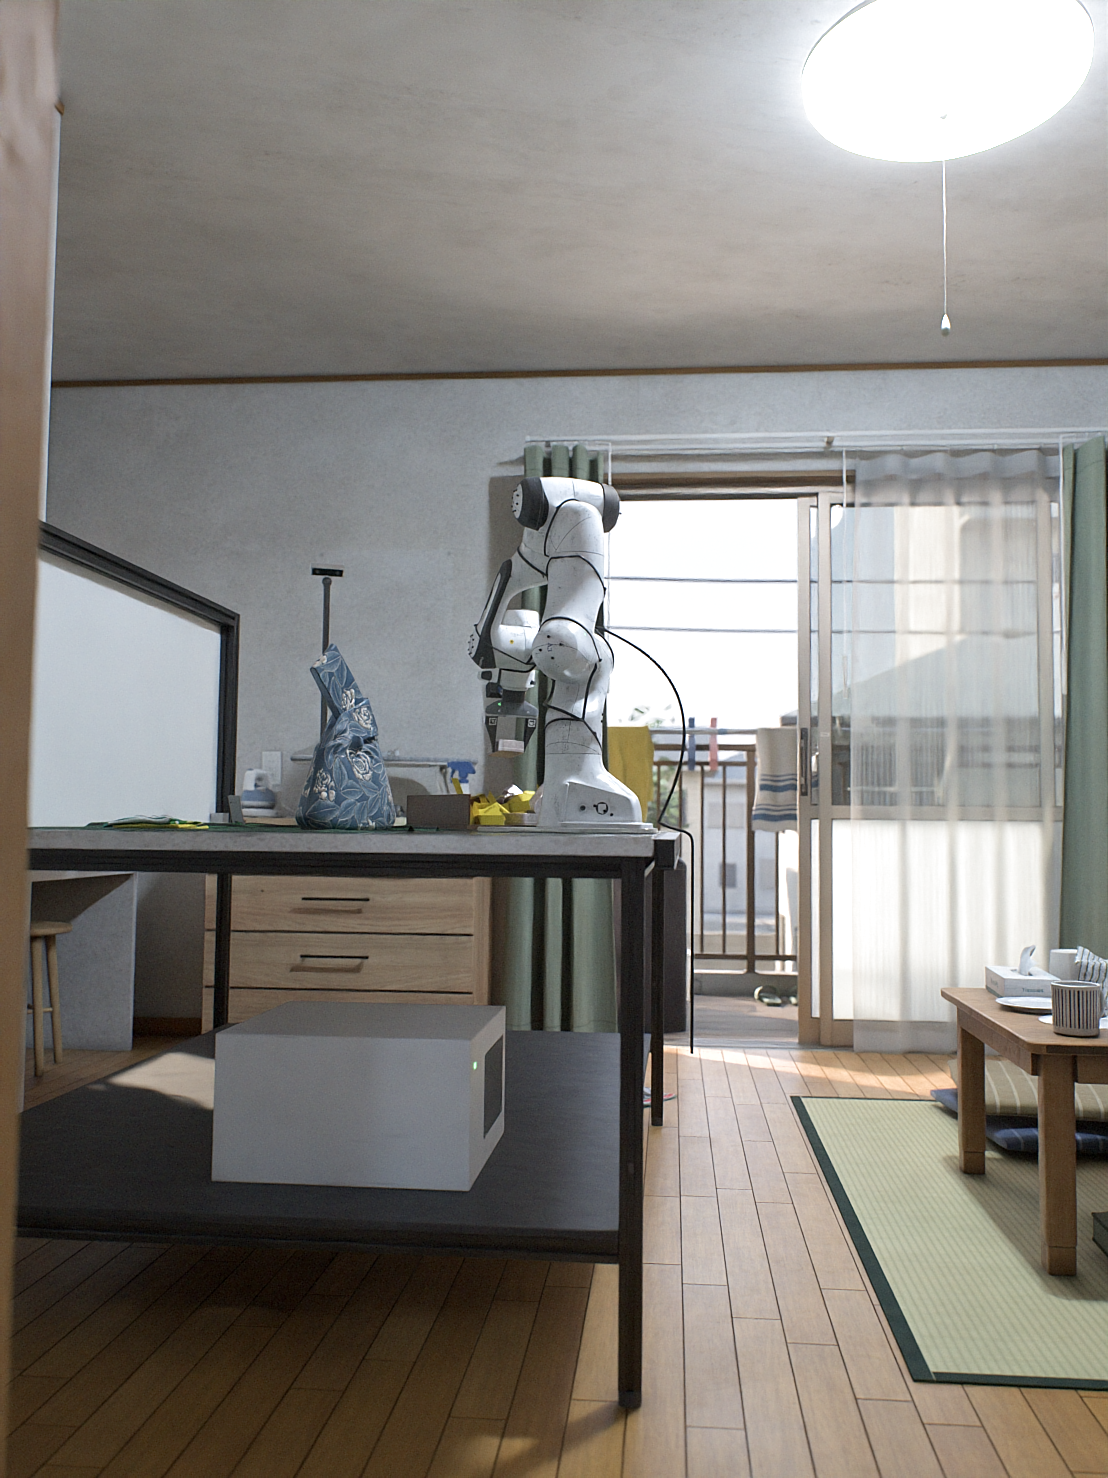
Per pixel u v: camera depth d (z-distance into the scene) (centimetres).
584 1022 416.2
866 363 442.7
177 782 313.8
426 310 400.9
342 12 253.7
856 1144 304.0
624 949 170.1
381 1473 148.8
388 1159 186.6
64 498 466.5
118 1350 182.5
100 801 272.6
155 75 275.9
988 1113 297.6
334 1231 171.4
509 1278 213.0
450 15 254.3
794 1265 220.7
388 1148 186.7
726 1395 170.1
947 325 260.9
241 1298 202.8
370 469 456.9
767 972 576.8
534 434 452.4
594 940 428.3
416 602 452.1
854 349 429.8
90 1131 218.4
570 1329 191.7
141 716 293.0
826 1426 161.6
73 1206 176.0
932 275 371.7
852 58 252.3
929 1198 260.3
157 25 258.5
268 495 459.6
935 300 389.2
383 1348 184.1
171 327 416.8
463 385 455.9
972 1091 279.5
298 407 460.8
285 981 403.6
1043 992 263.1
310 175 317.9
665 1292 207.3
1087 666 412.6
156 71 274.4
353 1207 176.9
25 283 84.9
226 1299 202.3
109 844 177.2
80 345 433.5
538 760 427.8
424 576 452.5
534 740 421.5
